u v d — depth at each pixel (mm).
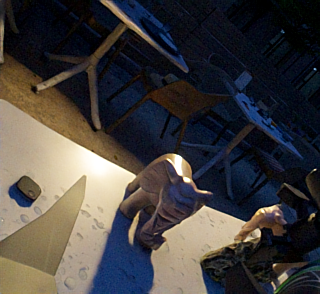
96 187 489
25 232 64
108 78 2802
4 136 383
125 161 1992
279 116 4681
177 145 2331
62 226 78
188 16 3426
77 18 2905
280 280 702
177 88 2136
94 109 1953
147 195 474
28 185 352
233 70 3685
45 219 74
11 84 1505
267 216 647
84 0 2399
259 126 2438
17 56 1742
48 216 76
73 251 338
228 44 3799
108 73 2887
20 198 331
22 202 329
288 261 544
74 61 1992
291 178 3066
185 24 3449
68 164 472
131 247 437
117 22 2667
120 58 3247
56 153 465
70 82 2147
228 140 4418
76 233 368
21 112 456
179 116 2267
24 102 1510
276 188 4357
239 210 2808
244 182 3557
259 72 4179
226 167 2843
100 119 2138
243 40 3868
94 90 1966
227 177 2831
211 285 504
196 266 523
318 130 5227
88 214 419
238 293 136
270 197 3821
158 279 419
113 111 2403
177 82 2110
